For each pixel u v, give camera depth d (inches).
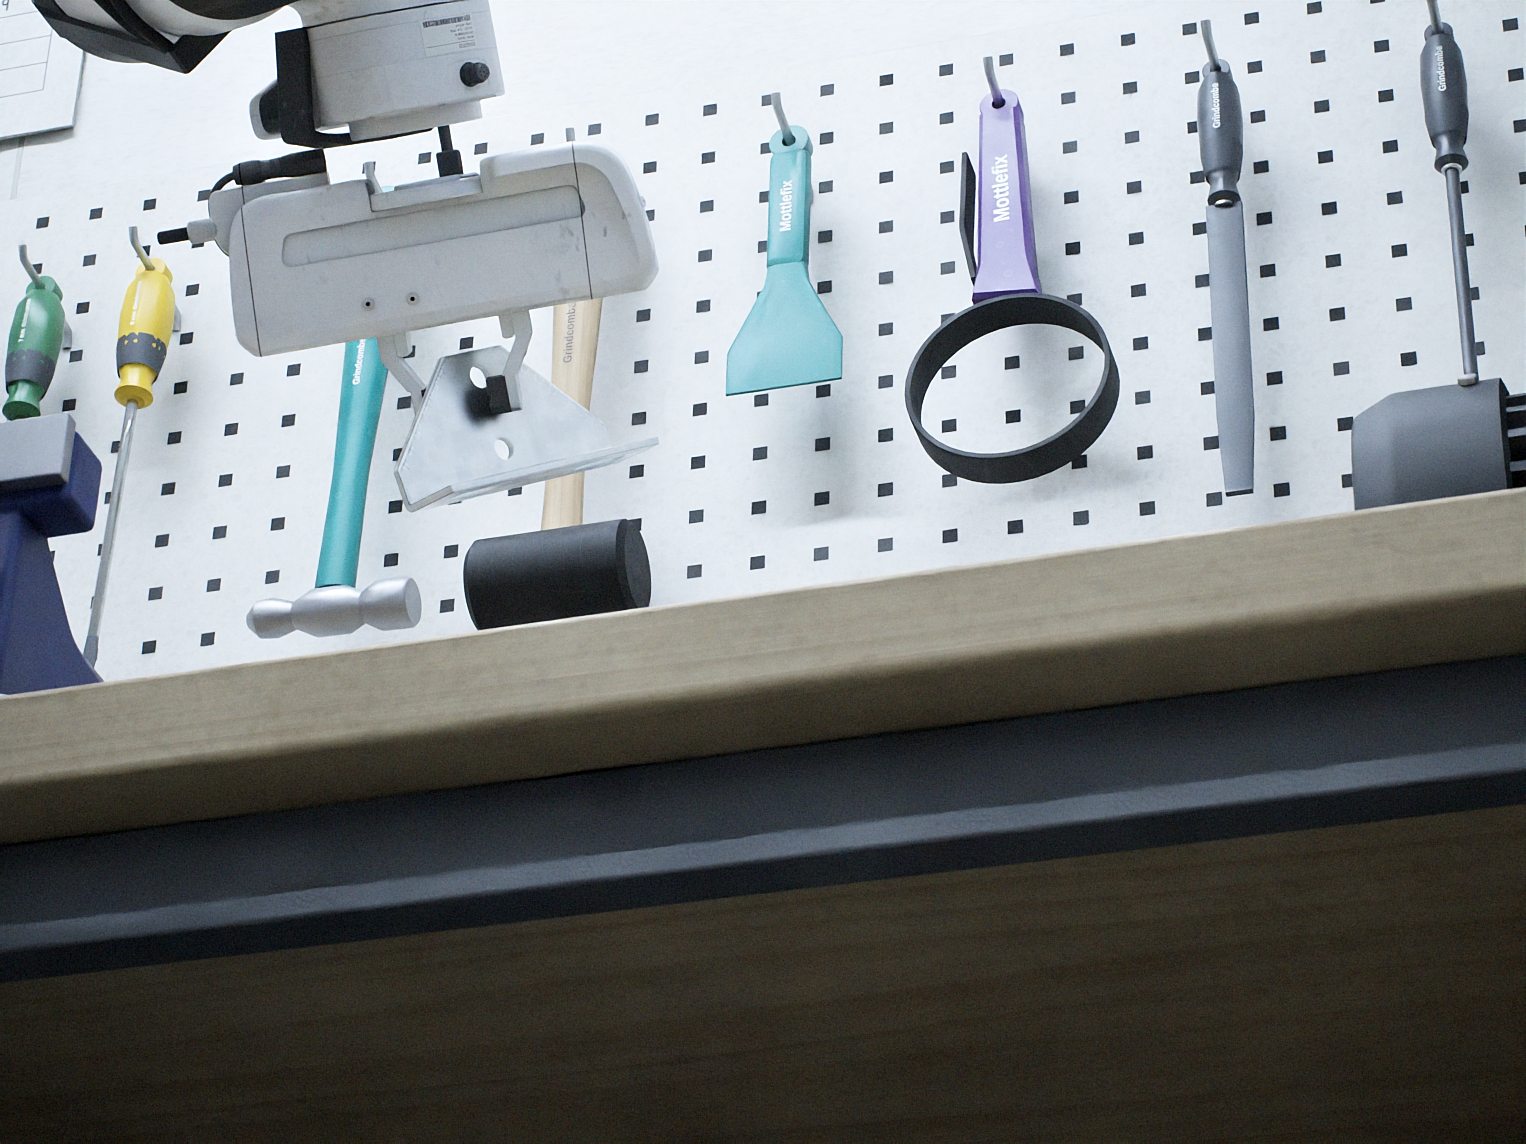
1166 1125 62.48
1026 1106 61.94
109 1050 60.72
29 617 58.53
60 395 96.09
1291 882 55.27
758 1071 60.99
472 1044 60.32
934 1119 62.43
